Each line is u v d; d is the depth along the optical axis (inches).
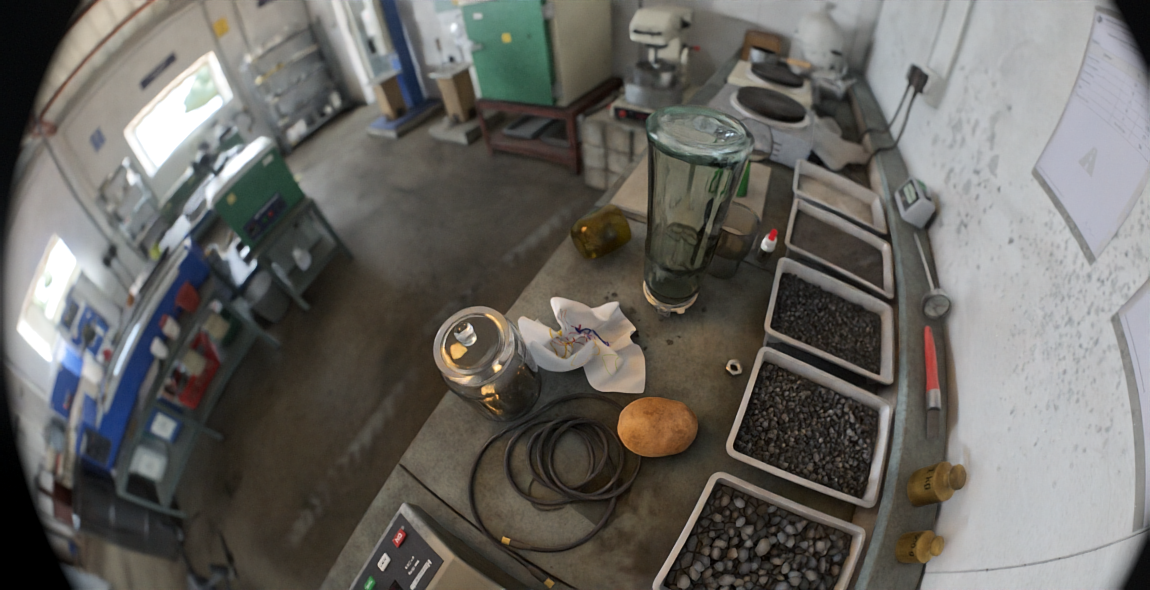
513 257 69.32
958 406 11.54
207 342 49.68
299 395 52.14
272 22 81.91
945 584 5.99
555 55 59.39
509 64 63.38
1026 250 8.08
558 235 72.25
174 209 69.77
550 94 65.97
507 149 88.38
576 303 19.30
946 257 16.78
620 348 18.65
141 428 21.74
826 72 40.72
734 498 12.83
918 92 20.02
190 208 43.64
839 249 20.95
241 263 65.39
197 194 48.00
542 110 72.22
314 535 36.94
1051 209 5.89
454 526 14.37
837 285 18.53
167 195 66.34
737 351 19.46
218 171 50.41
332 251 66.37
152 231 66.70
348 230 79.45
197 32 44.58
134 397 22.89
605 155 71.34
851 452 13.24
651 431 14.72
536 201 79.18
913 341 14.82
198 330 36.42
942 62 16.75
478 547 13.80
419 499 15.09
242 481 39.73
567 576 13.04
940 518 8.97
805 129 28.16
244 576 27.57
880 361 16.10
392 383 54.14
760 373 16.19
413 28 92.71
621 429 15.24
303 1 89.81
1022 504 4.29
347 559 12.51
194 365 35.13
